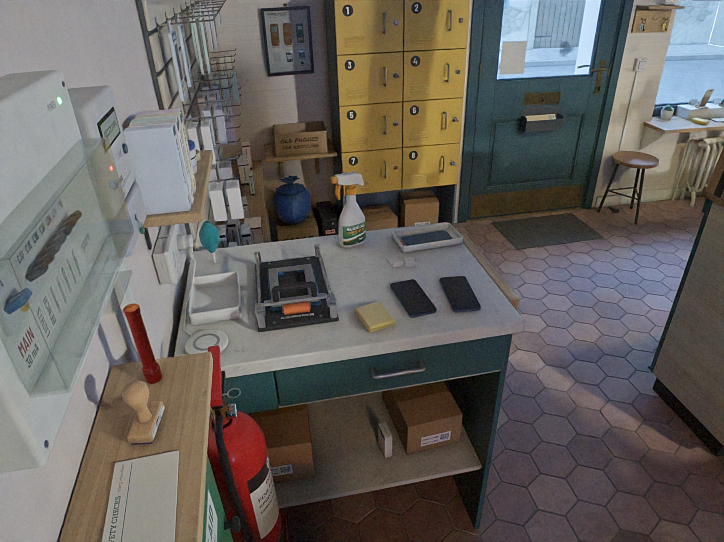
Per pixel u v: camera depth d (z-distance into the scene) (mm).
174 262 1174
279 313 1223
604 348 2487
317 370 1177
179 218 1012
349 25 2558
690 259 1911
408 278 1365
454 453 1600
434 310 1225
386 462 1579
